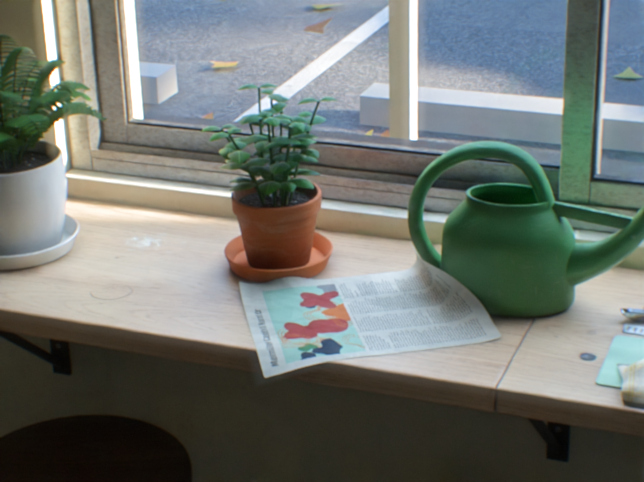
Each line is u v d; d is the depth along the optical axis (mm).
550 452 1992
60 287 1841
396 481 2115
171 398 2208
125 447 2041
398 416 2070
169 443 2044
